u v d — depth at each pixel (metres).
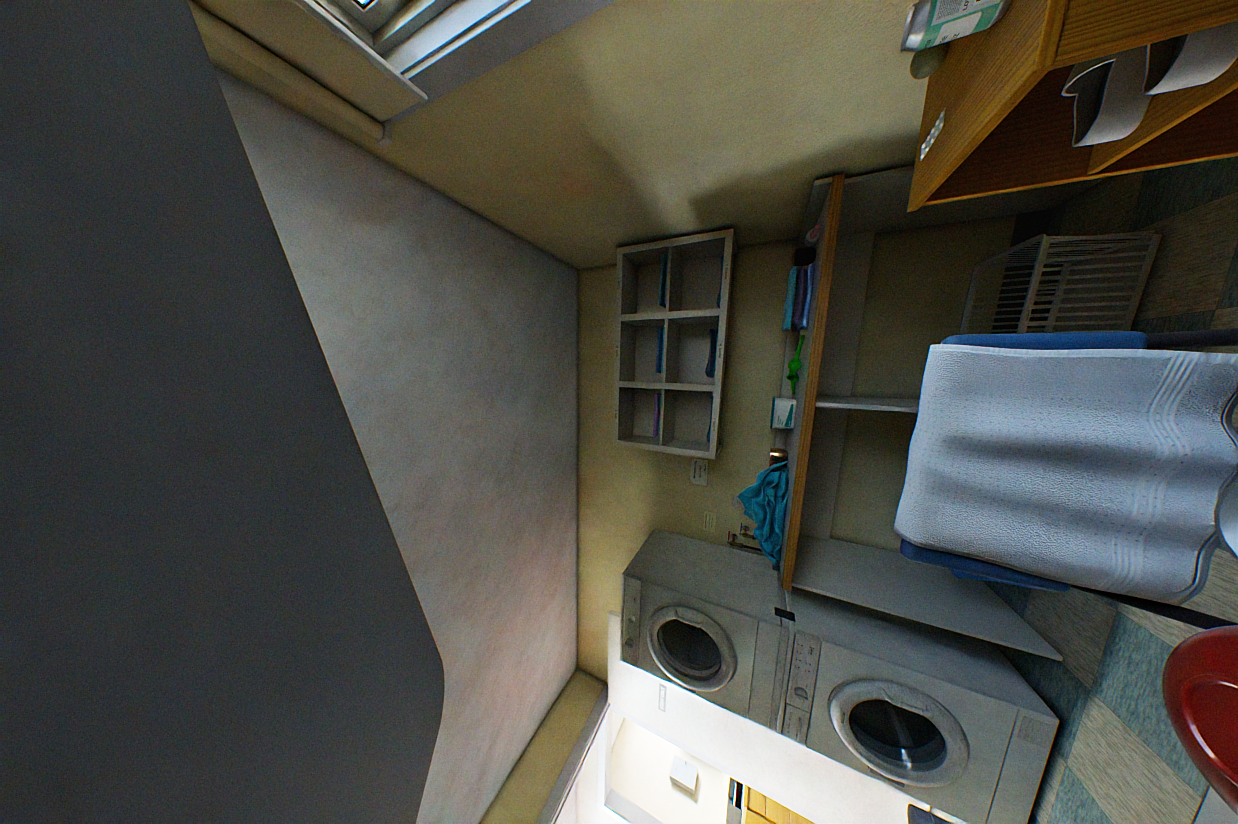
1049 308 1.304
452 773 1.722
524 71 0.800
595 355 2.425
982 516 0.467
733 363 1.992
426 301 1.353
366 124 0.903
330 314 1.060
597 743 2.998
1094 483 0.410
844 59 0.752
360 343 1.146
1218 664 0.170
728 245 1.621
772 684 1.514
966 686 1.197
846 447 1.787
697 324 2.050
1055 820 1.082
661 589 1.712
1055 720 1.090
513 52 0.736
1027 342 0.425
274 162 0.912
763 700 1.545
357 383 1.149
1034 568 0.448
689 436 2.177
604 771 2.985
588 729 2.458
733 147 1.054
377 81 0.799
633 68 0.786
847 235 1.625
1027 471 0.439
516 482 1.977
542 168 1.186
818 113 0.909
